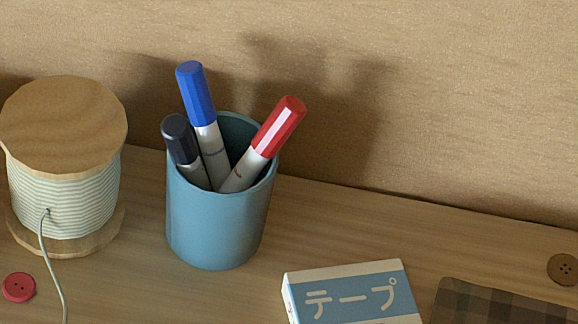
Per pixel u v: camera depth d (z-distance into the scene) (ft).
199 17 2.933
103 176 2.894
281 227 3.171
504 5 2.819
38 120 2.864
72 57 3.064
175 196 2.910
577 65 2.924
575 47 2.885
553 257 3.233
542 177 3.205
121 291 2.989
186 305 2.997
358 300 2.995
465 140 3.138
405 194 3.302
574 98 2.999
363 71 3.006
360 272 3.042
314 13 2.891
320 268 3.031
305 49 2.974
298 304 2.962
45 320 2.908
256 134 2.906
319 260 3.132
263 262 3.103
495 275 3.190
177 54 3.024
